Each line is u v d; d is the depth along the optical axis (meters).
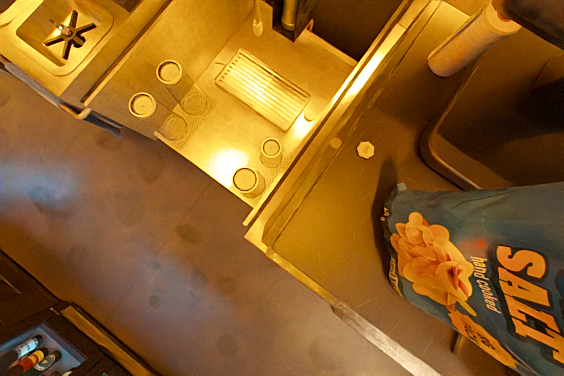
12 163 1.191
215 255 1.125
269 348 1.068
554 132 0.181
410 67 0.210
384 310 0.183
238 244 1.131
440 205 0.123
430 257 0.129
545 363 0.081
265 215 0.302
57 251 1.131
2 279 0.971
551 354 0.080
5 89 1.246
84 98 1.236
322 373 1.053
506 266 0.091
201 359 1.064
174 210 1.155
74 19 0.357
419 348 0.179
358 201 0.194
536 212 0.084
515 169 0.177
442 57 0.193
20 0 0.341
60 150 1.199
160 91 0.477
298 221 0.192
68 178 1.179
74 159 1.192
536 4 0.077
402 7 0.375
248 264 1.118
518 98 0.185
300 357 1.063
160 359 1.065
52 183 1.176
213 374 1.055
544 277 0.077
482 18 0.156
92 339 0.988
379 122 0.203
